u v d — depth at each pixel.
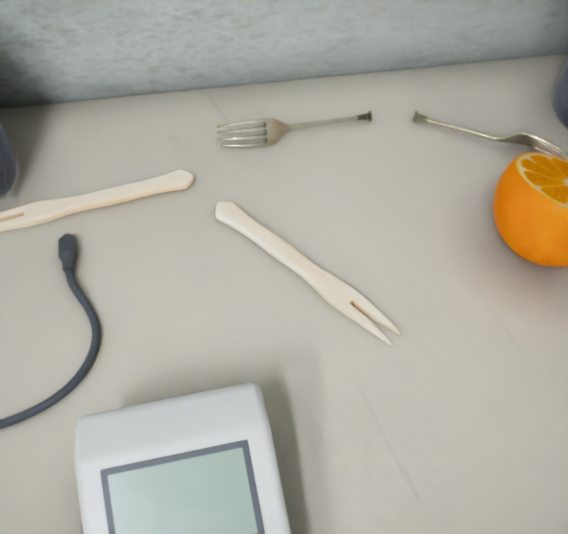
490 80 0.678
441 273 0.542
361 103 0.659
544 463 0.452
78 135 0.635
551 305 0.524
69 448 0.459
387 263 0.548
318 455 0.456
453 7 0.639
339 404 0.477
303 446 0.460
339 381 0.487
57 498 0.440
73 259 0.542
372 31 0.649
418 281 0.538
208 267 0.546
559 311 0.521
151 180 0.592
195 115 0.650
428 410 0.474
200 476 0.377
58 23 0.594
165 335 0.510
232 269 0.545
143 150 0.623
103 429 0.390
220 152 0.621
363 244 0.559
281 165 0.612
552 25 0.674
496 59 0.700
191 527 0.370
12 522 0.431
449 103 0.659
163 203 0.586
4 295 0.531
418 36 0.662
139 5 0.591
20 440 0.463
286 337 0.509
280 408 0.476
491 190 0.593
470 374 0.490
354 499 0.439
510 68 0.689
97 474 0.374
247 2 0.604
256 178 0.602
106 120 0.647
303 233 0.566
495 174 0.604
